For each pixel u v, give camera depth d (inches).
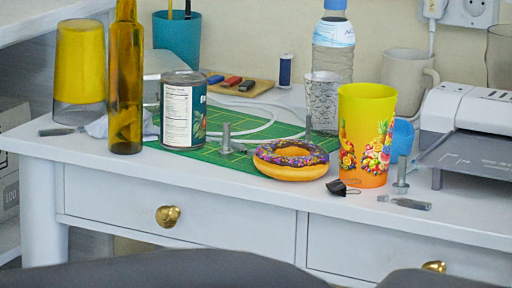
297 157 73.15
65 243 82.50
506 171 71.14
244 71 93.89
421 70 84.45
